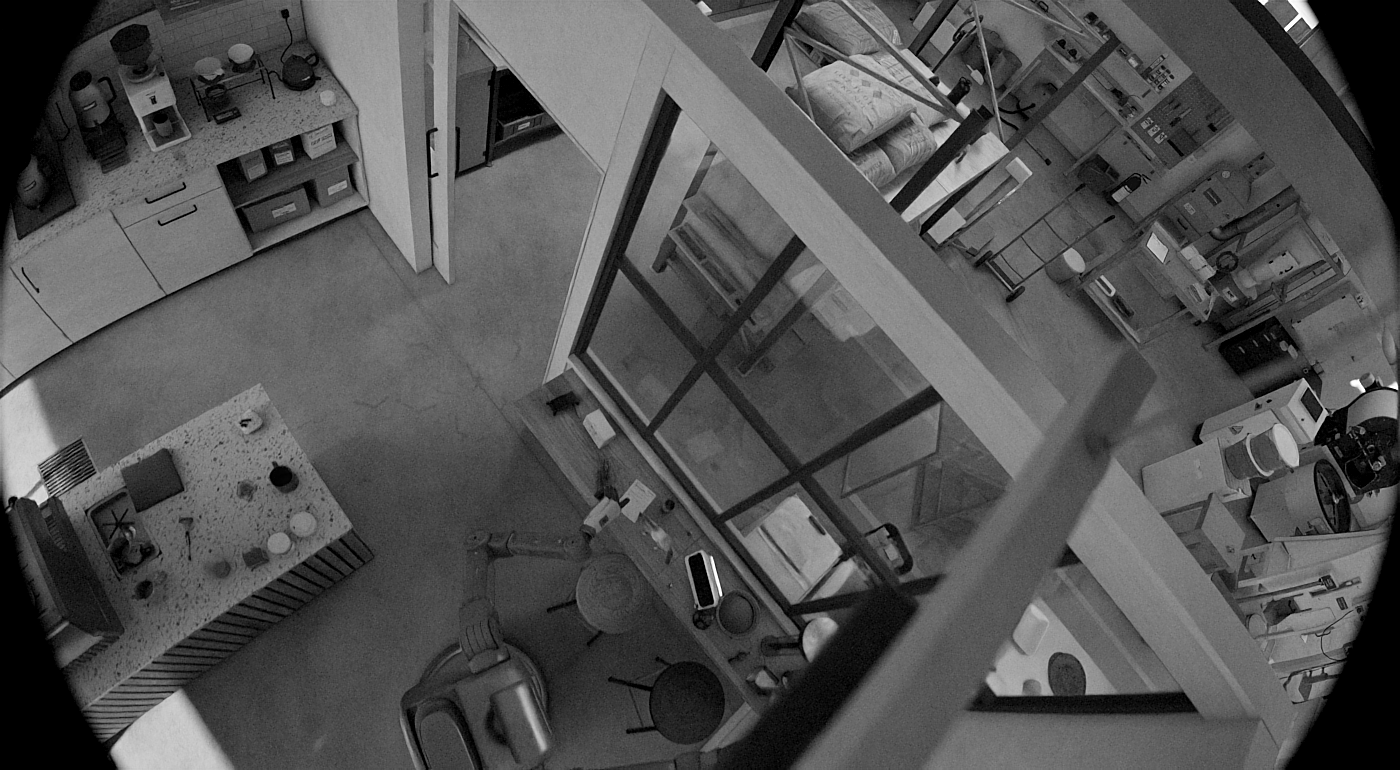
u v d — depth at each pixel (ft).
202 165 8.334
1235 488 14.069
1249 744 3.232
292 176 10.137
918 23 23.165
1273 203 17.403
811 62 19.688
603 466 8.023
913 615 1.444
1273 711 3.394
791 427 13.362
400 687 8.951
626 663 10.227
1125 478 3.756
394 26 7.229
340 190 11.440
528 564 10.390
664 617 10.766
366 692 8.758
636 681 9.328
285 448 7.224
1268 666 3.539
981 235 18.261
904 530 13.203
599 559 8.473
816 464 5.749
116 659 5.611
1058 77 20.660
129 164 7.923
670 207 14.913
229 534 6.609
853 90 9.698
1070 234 20.660
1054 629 10.029
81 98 6.859
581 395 8.434
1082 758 4.376
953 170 11.750
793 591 9.594
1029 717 5.273
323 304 11.063
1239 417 16.959
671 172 15.426
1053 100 11.707
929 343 3.992
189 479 6.681
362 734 8.493
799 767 1.078
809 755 1.093
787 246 4.588
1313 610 13.717
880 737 1.029
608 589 8.355
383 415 10.615
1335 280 16.560
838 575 10.607
